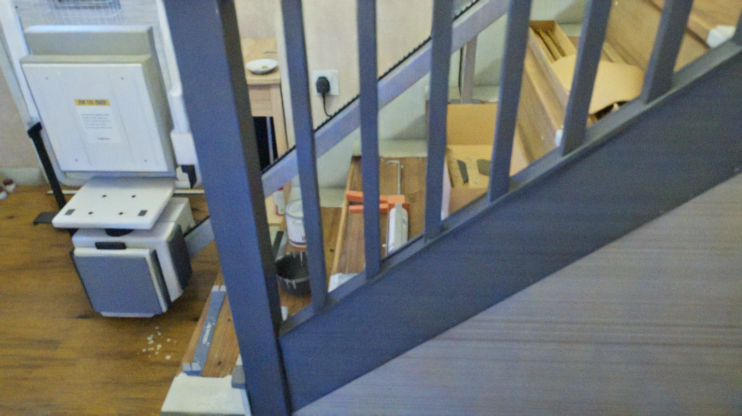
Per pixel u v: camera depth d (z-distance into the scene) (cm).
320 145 176.4
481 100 175.4
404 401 144.0
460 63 180.2
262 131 263.0
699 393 136.4
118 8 241.8
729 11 110.1
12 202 280.5
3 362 196.1
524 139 153.5
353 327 128.6
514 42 90.5
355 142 196.5
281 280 156.9
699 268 115.2
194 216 267.2
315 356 134.7
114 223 178.4
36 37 169.5
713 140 98.2
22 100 268.7
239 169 103.6
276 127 206.1
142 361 195.3
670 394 137.2
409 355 134.3
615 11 153.3
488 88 183.0
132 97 171.5
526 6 87.3
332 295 126.2
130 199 188.5
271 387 138.1
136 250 185.2
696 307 121.1
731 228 109.4
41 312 216.1
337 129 173.0
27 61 167.8
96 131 178.7
